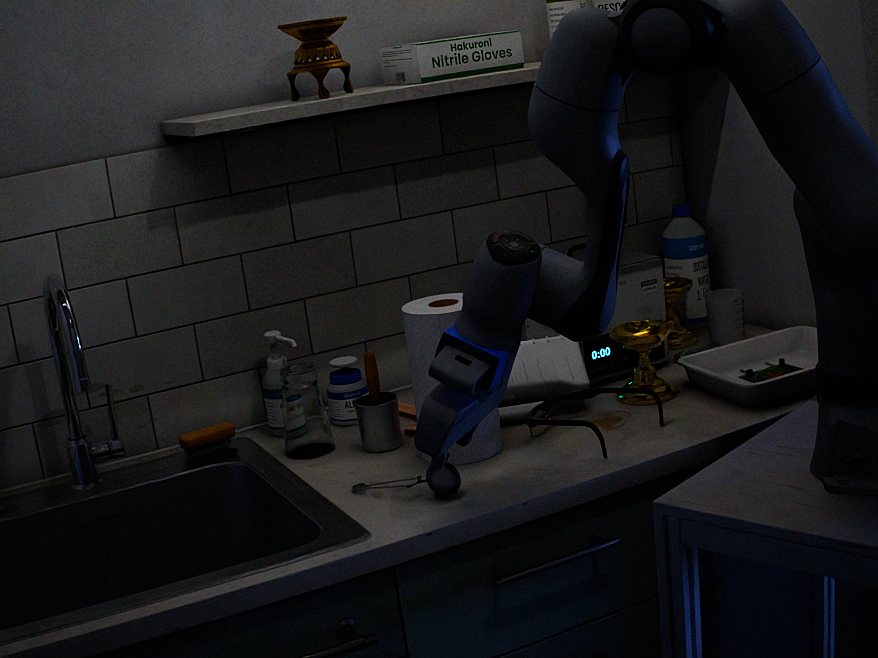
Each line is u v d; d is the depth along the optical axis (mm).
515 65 2066
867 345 1443
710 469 1610
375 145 2133
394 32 2121
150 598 1481
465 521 1615
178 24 1957
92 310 1967
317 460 1916
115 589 1902
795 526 1399
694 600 1560
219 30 1988
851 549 1339
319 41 1912
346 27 2082
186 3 1956
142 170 1965
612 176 1495
